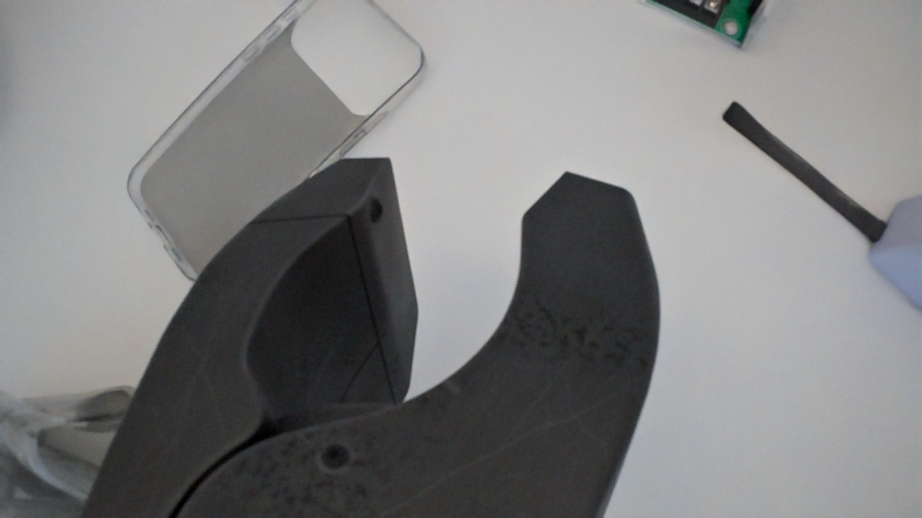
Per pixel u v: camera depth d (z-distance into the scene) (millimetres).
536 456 74
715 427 236
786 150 237
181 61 284
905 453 221
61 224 289
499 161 257
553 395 80
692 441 237
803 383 231
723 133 244
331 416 94
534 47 258
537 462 73
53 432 281
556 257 103
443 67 264
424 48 266
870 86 235
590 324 89
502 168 256
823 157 237
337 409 95
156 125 284
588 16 256
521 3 261
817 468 227
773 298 236
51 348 285
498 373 83
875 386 226
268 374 97
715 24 237
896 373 225
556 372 83
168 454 76
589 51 255
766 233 238
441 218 259
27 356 287
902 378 224
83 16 299
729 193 242
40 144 296
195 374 86
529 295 94
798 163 236
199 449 77
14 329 290
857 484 224
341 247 118
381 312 141
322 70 272
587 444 74
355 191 125
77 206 288
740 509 231
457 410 79
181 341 90
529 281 97
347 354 132
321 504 71
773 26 244
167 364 87
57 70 298
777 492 229
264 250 107
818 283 234
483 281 254
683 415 238
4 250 295
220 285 99
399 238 154
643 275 99
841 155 235
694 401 238
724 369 237
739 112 238
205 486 73
